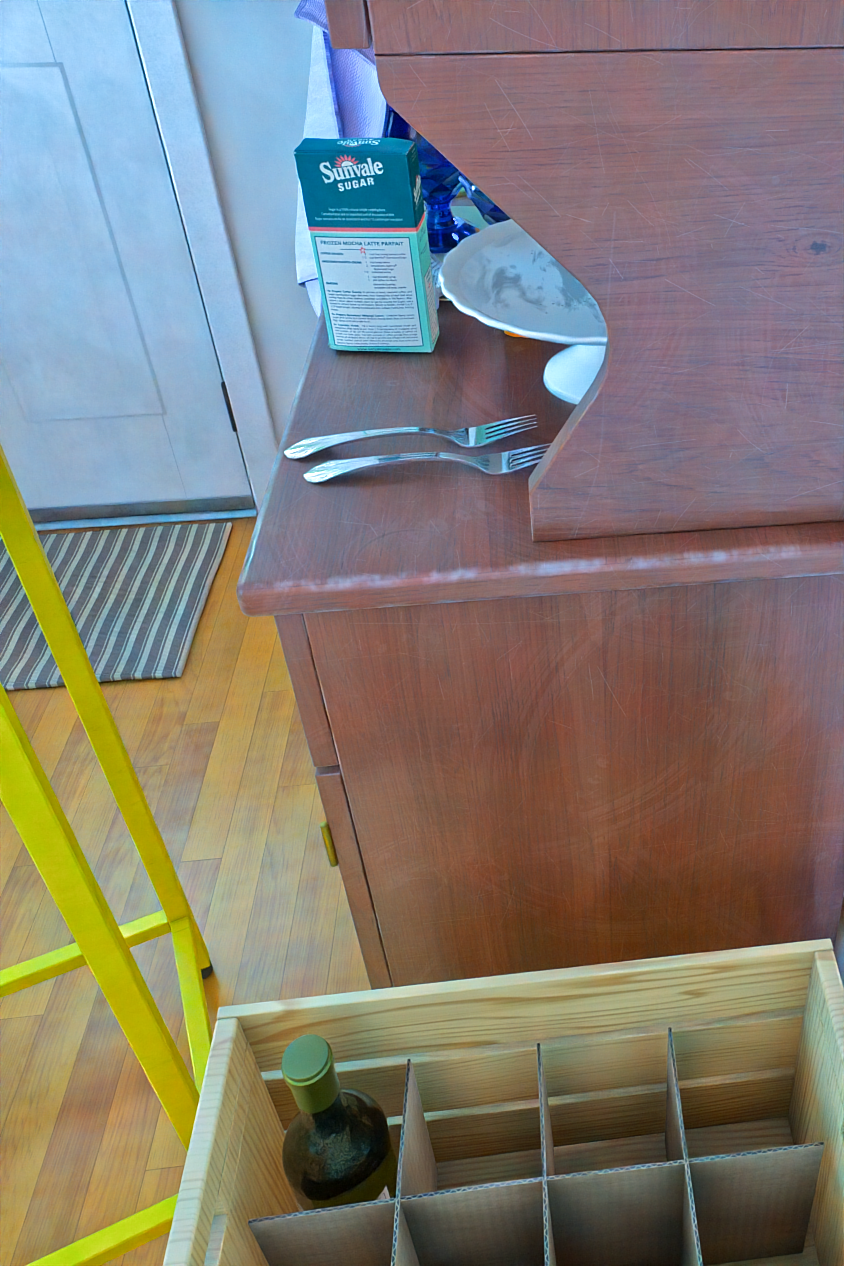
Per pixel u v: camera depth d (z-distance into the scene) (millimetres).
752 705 820
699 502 717
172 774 1644
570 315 795
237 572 2043
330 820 837
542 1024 839
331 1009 790
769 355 660
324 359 928
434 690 768
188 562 2050
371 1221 758
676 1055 892
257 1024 789
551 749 819
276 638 1895
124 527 2155
